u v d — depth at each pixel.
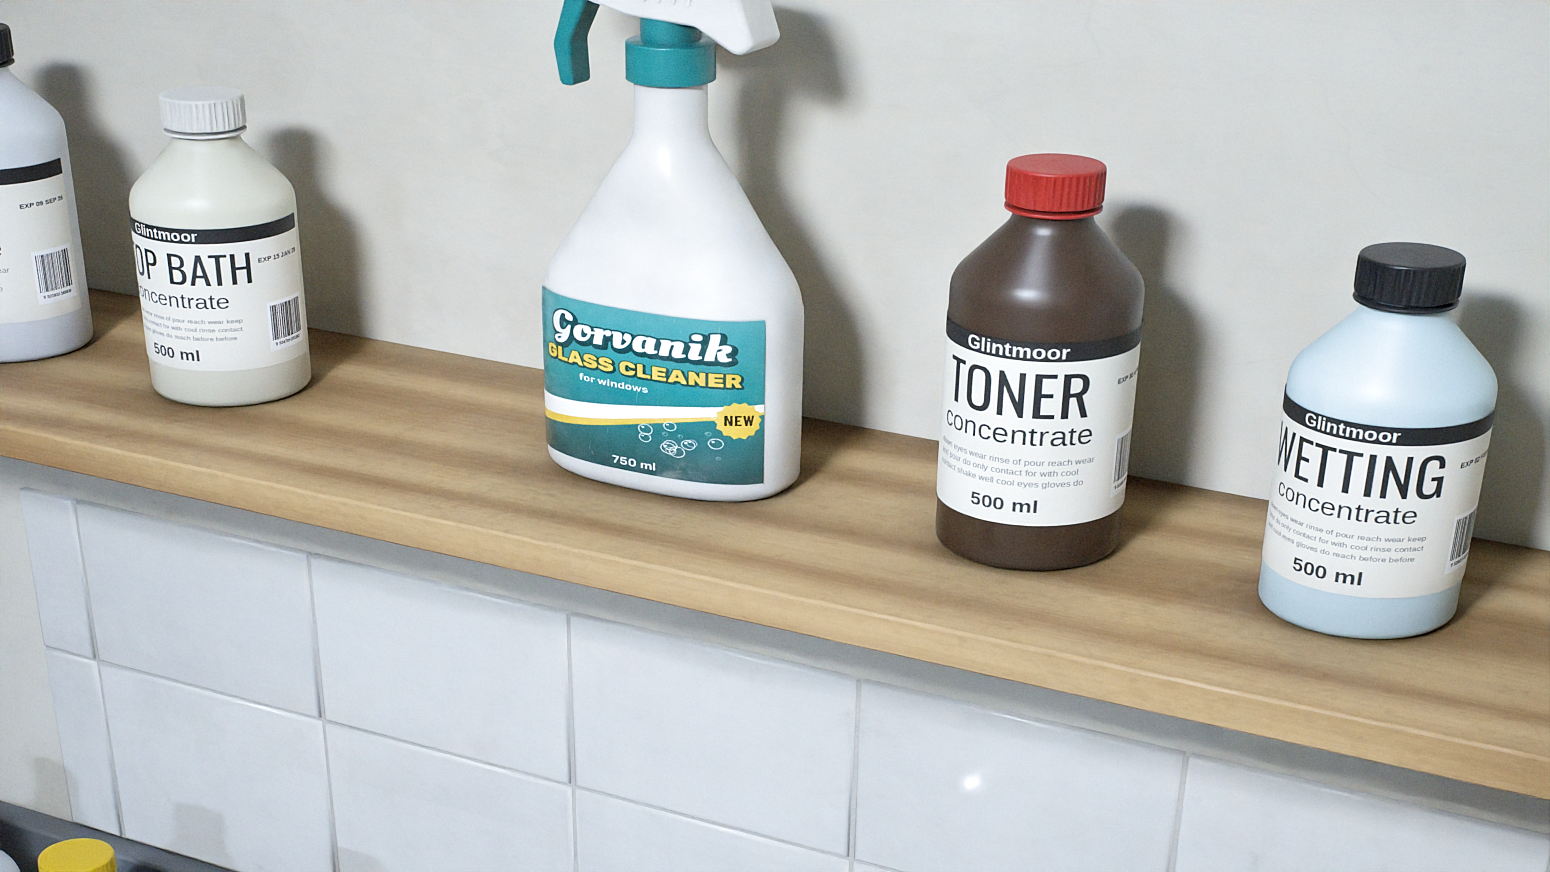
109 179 1.198
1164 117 0.926
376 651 1.255
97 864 1.279
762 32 0.885
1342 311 0.928
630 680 1.181
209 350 1.050
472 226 1.106
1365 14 0.872
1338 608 0.846
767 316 0.927
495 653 1.216
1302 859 1.045
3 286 1.099
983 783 1.108
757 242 0.927
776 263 0.932
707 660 1.152
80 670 1.375
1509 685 0.821
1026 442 0.876
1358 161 0.898
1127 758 1.064
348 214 1.137
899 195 0.995
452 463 1.007
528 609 1.191
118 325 1.178
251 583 1.276
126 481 1.024
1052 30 0.931
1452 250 0.816
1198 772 1.050
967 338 0.870
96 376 1.107
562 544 0.928
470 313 1.130
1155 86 0.922
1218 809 1.054
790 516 0.956
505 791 1.258
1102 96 0.934
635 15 0.895
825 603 0.879
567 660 1.197
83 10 1.156
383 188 1.120
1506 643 0.852
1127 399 0.884
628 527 0.944
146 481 1.018
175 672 1.337
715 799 1.191
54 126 1.088
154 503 1.291
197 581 1.295
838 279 1.027
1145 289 0.963
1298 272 0.929
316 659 1.282
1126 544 0.933
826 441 1.036
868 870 1.165
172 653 1.331
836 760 1.143
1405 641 0.853
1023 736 1.085
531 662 1.207
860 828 1.155
